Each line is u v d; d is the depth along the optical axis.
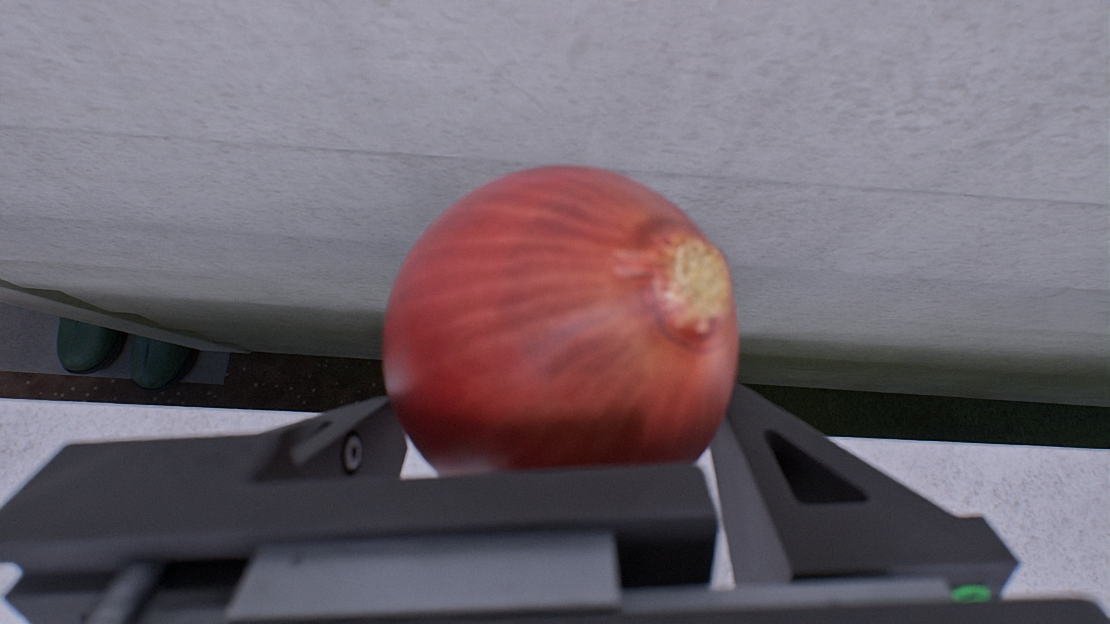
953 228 0.282
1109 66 0.162
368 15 0.160
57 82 0.196
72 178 0.286
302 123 0.211
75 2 0.162
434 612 0.053
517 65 0.175
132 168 0.273
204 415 0.328
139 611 0.060
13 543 0.061
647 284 0.073
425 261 0.090
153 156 0.261
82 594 0.066
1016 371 0.685
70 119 0.217
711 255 0.076
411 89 0.189
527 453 0.081
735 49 0.164
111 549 0.061
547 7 0.154
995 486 0.335
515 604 0.053
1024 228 0.278
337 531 0.059
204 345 0.912
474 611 0.053
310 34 0.168
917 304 0.420
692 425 0.086
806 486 0.099
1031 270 0.324
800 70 0.171
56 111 0.212
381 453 0.110
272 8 0.160
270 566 0.059
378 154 0.249
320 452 0.084
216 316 0.656
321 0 0.156
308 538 0.060
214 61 0.182
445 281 0.084
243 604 0.055
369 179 0.270
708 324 0.075
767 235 0.302
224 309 0.626
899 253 0.313
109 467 0.070
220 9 0.161
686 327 0.074
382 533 0.060
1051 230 0.279
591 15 0.155
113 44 0.177
